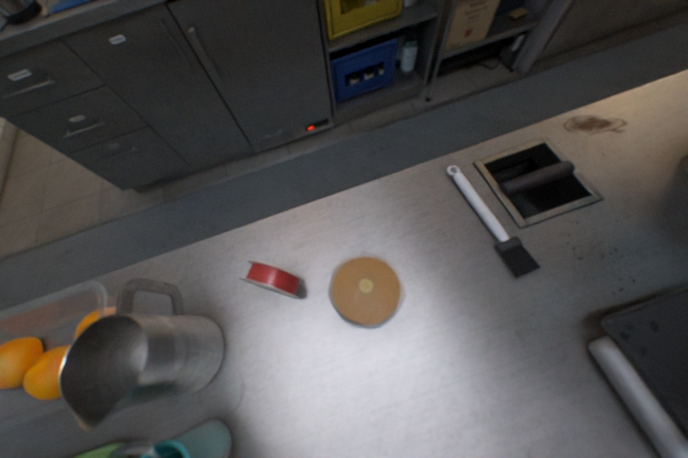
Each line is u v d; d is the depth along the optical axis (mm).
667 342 282
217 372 359
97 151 1281
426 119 1626
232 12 964
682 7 1674
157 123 1252
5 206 1799
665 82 449
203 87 1172
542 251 366
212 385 353
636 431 282
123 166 1402
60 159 1914
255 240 431
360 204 432
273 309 383
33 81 963
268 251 420
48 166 1901
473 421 303
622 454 276
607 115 438
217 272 417
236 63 1123
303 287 390
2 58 882
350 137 1645
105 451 306
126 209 1652
